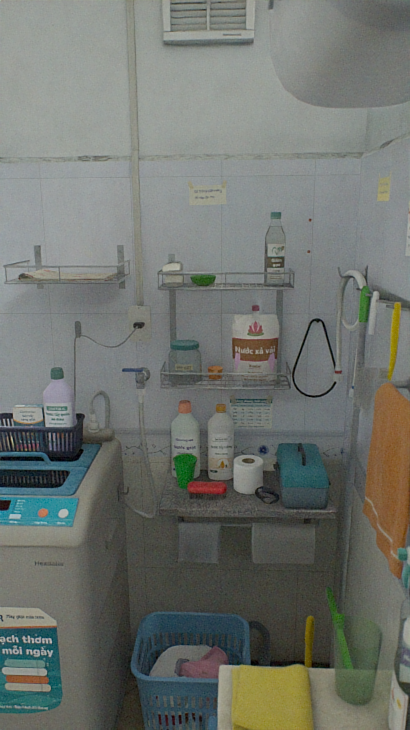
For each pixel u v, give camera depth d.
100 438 1.972
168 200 1.867
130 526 2.193
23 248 1.933
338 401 2.018
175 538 2.196
